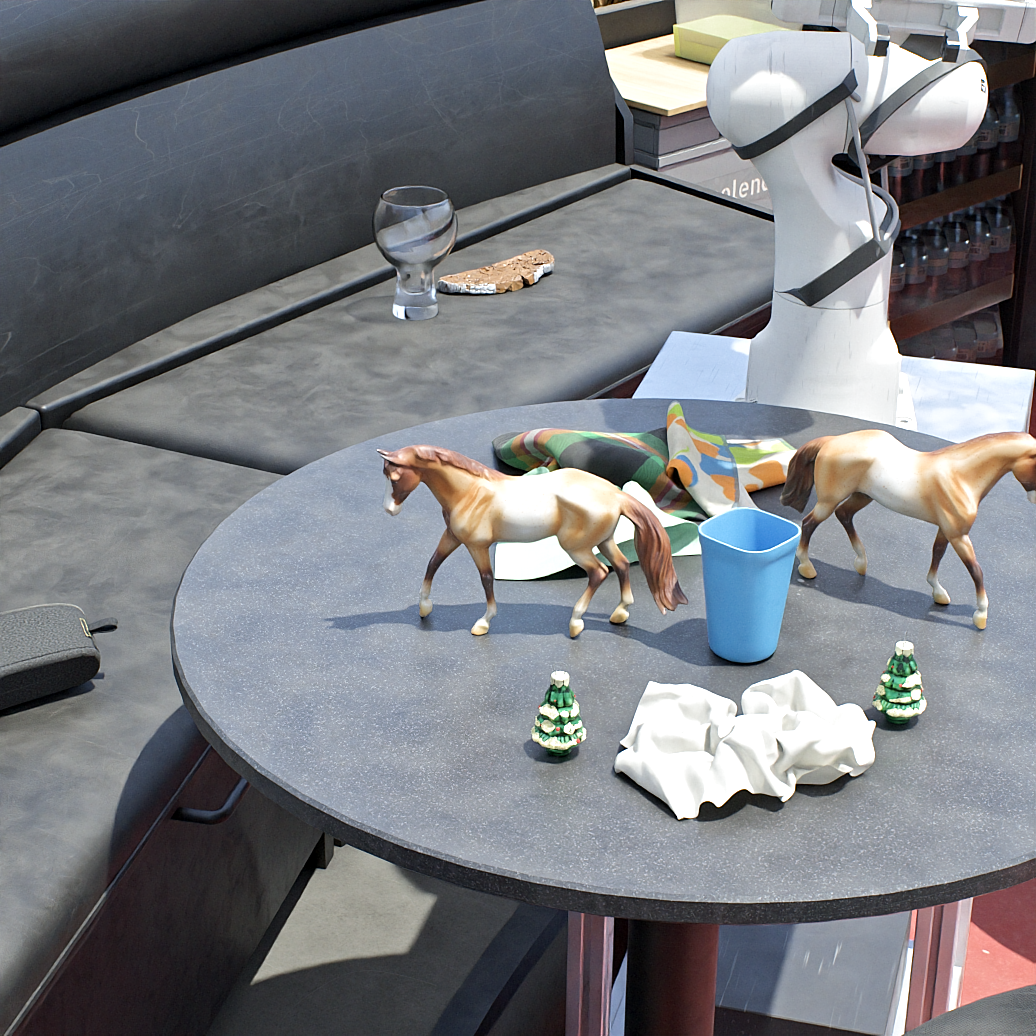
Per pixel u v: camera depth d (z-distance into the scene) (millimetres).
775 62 2067
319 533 1861
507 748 1564
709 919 1416
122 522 2340
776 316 2193
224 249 2909
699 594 1772
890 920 2571
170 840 2073
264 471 2466
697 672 1662
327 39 3085
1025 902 3034
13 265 2591
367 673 1655
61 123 2708
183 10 2810
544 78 3357
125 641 2108
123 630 2127
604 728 1590
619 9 3911
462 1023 2396
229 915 2264
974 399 2318
